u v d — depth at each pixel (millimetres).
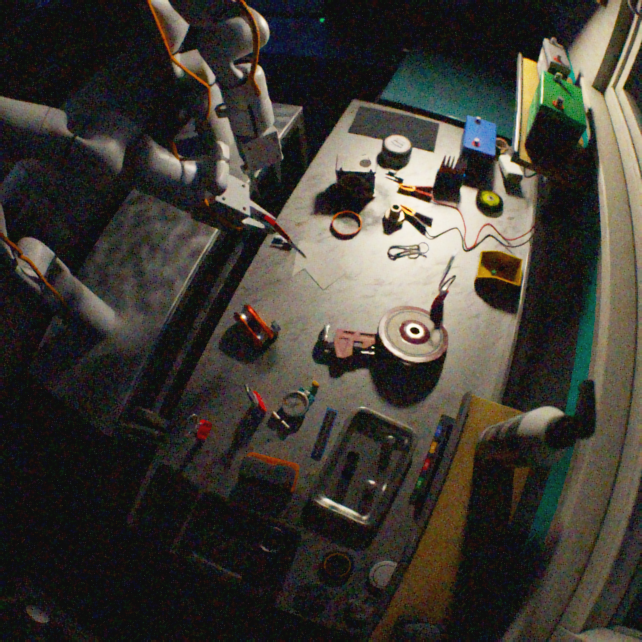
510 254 858
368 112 1078
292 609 578
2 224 418
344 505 661
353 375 765
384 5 2370
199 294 1850
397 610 378
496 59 1240
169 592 1275
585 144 564
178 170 468
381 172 973
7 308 1287
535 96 543
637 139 396
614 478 275
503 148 943
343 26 2912
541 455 306
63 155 344
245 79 469
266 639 1134
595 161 460
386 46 2706
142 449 1553
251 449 716
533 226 783
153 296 844
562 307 541
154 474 679
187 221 924
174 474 677
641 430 265
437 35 1322
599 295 415
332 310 823
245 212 569
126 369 775
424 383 750
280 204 2042
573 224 576
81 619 1147
